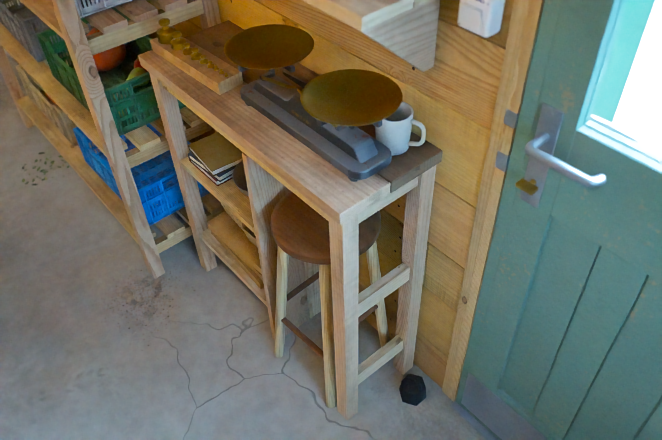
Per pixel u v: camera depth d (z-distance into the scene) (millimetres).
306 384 1881
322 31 1452
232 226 1986
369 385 1871
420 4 1016
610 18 882
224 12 1781
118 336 2030
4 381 1920
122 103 1838
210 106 1456
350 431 1767
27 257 2301
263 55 1348
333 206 1194
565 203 1113
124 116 1873
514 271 1317
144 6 1673
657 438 1236
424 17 1110
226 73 1482
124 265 2256
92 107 1692
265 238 1668
